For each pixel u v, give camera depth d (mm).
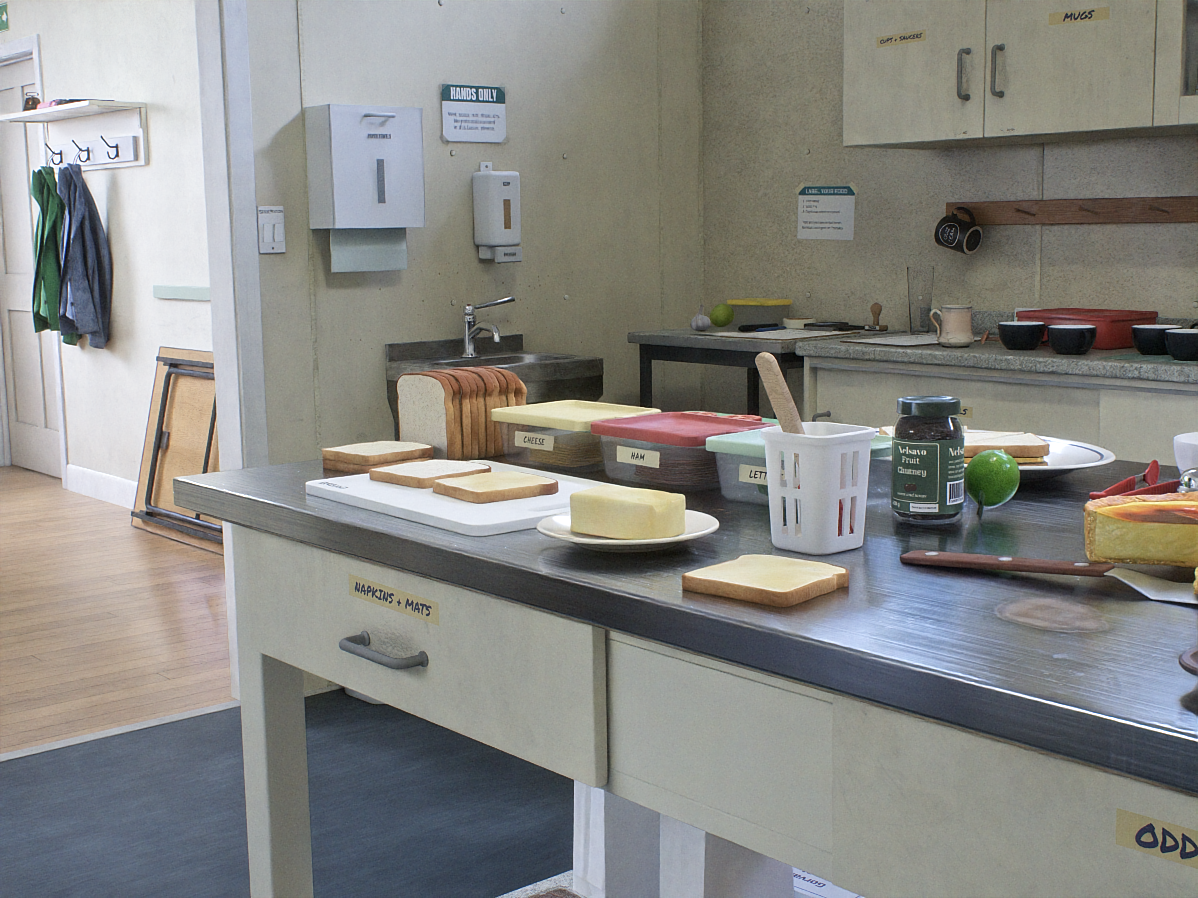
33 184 6860
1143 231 3678
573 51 4401
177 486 1901
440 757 3551
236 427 3854
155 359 6495
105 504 6936
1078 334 3347
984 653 1076
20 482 7592
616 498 1443
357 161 3840
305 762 1949
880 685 1077
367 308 4046
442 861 2969
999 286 4000
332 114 3784
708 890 1958
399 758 3549
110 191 6656
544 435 1900
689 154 4731
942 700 1037
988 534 1480
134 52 6333
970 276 4065
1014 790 1040
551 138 4382
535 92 4329
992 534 1480
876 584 1285
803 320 4363
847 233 4361
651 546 1415
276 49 3805
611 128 4521
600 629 1372
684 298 4778
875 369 3726
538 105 4341
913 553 1372
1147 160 3651
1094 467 1864
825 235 4423
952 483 1522
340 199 3823
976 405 3545
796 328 4366
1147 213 3643
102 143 6569
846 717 1148
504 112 4262
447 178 4168
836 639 1119
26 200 7600
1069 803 1008
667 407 4777
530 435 1920
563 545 1463
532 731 1450
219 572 5515
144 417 6641
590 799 2134
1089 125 3380
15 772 3501
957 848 1082
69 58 6833
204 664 4347
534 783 3375
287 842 1944
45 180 6907
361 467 1901
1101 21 3332
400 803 3272
